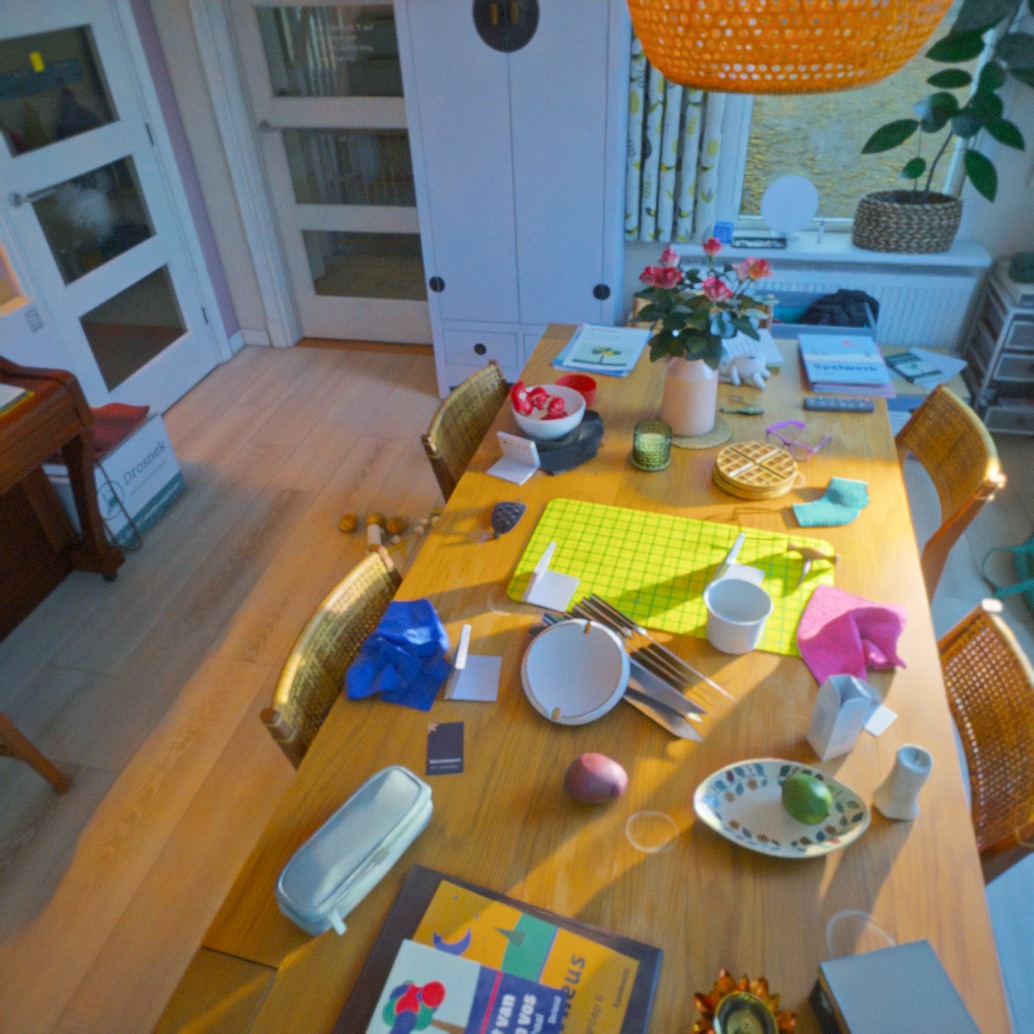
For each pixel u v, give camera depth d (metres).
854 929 0.977
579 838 1.087
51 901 1.813
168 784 2.050
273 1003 0.935
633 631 1.355
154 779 2.064
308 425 3.495
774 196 3.180
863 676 1.276
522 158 2.913
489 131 2.880
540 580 1.499
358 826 1.034
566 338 2.367
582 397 1.912
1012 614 2.420
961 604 2.462
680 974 0.944
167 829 1.947
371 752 1.213
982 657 1.345
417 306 3.976
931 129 2.800
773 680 1.295
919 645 1.344
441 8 2.672
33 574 2.488
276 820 1.126
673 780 1.154
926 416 2.012
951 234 3.009
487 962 0.949
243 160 3.595
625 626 1.346
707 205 3.107
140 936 1.742
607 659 1.276
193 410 3.644
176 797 2.018
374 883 1.021
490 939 0.970
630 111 2.979
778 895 1.014
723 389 2.082
